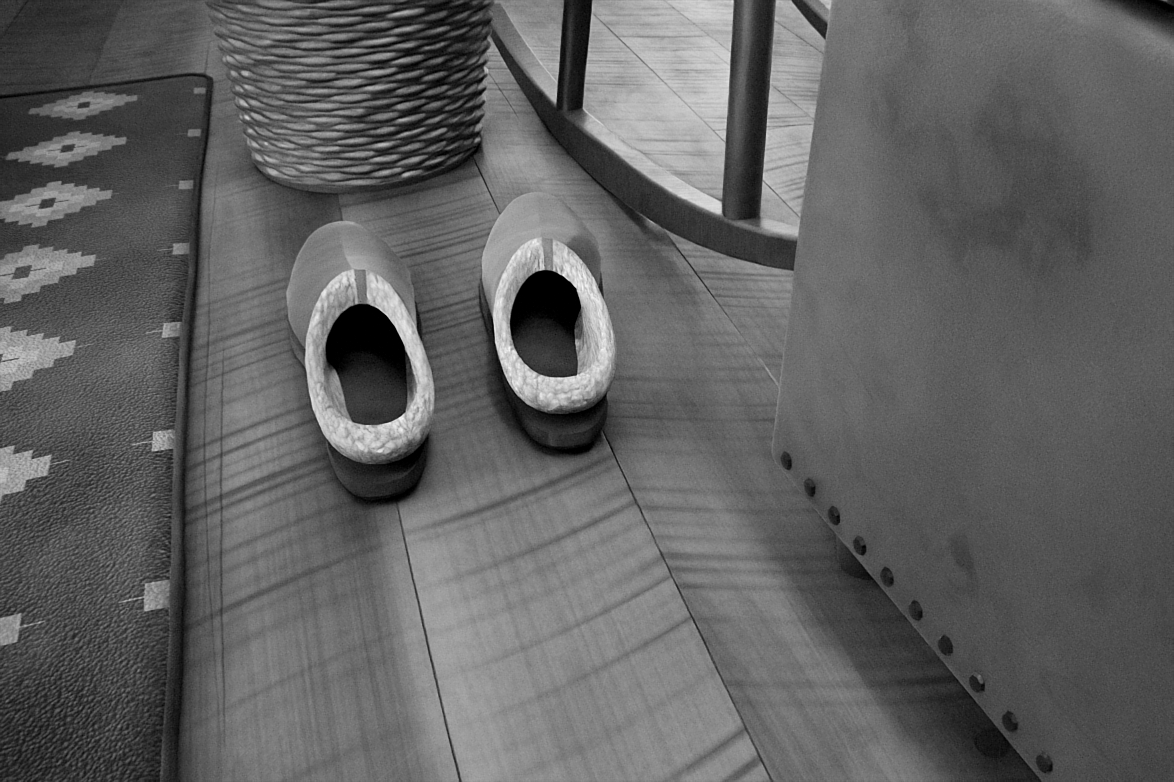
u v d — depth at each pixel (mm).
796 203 942
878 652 526
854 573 565
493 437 634
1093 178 301
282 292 750
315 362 576
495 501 589
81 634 473
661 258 833
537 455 625
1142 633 332
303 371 672
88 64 1148
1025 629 389
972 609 417
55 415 603
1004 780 470
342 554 545
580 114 975
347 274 619
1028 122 319
